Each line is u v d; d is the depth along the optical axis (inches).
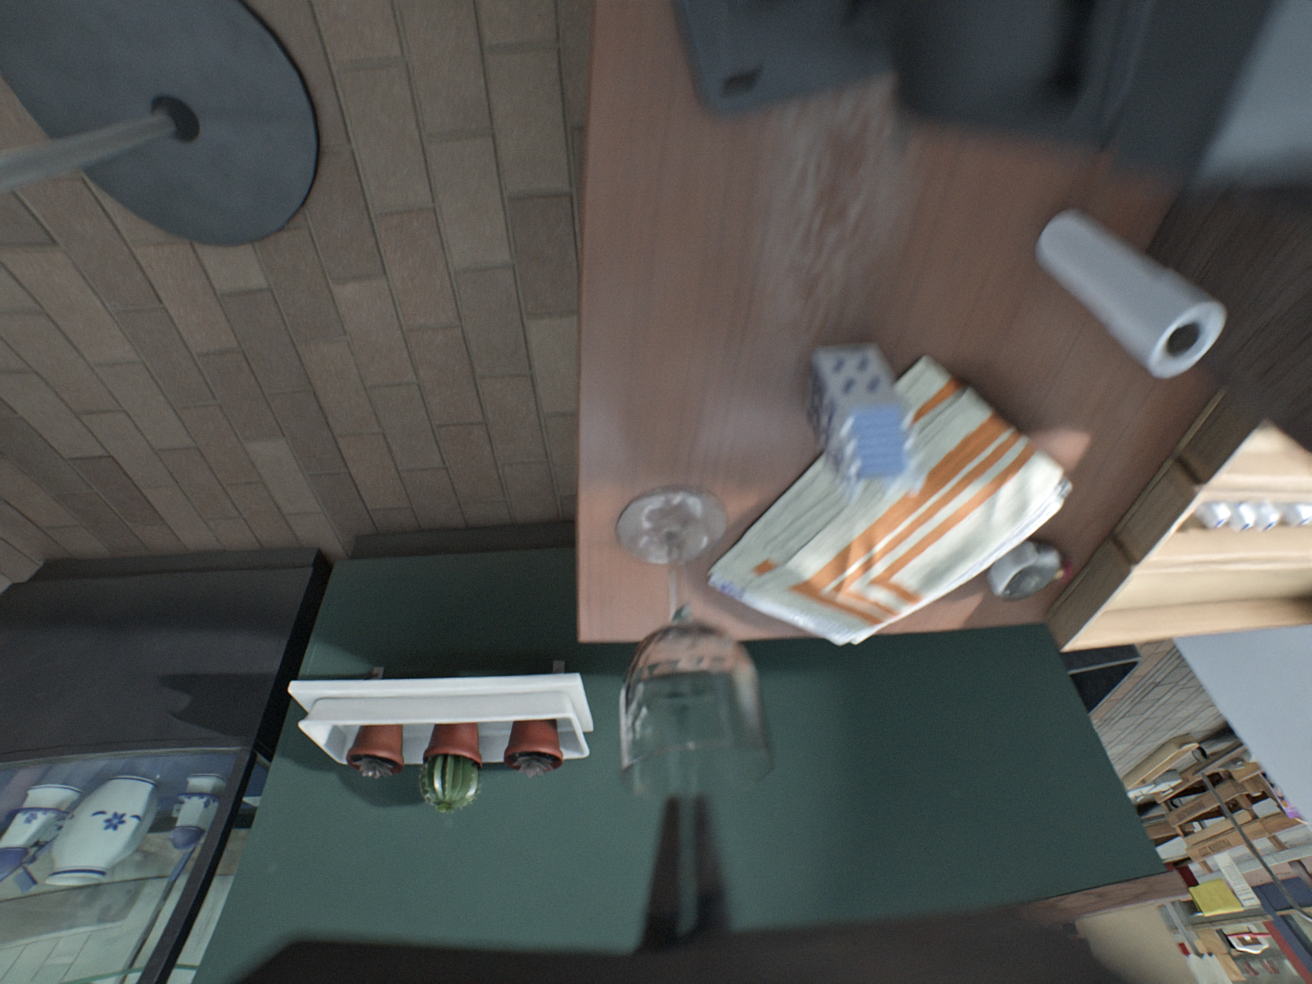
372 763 33.84
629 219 10.74
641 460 14.66
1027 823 34.72
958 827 34.85
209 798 40.89
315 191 33.01
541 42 29.50
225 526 50.55
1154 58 3.75
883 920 3.01
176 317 36.88
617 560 17.02
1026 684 41.89
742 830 35.23
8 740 38.79
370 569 49.17
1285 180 4.33
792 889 32.62
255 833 33.48
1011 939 2.38
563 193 35.47
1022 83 4.67
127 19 25.87
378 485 49.29
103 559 51.49
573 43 29.69
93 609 46.94
